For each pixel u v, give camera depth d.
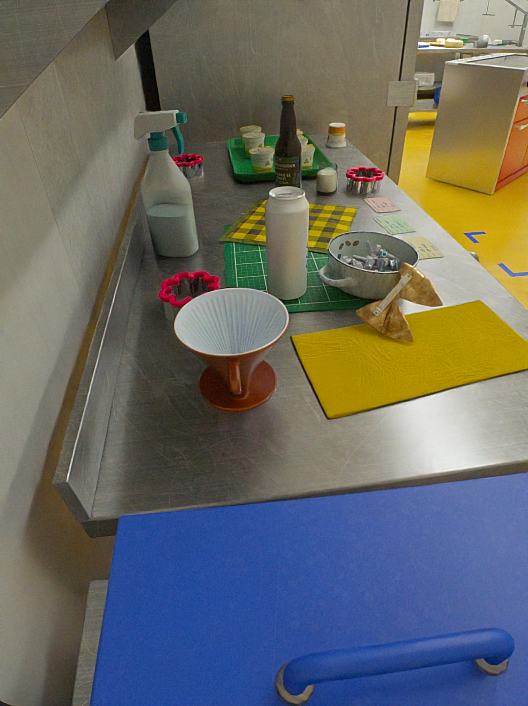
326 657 0.180
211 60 1.493
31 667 0.401
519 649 0.204
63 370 0.584
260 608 0.227
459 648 0.180
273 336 0.513
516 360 0.576
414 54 1.556
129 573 0.243
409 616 0.220
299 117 1.655
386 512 0.267
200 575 0.242
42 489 0.481
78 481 0.405
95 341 0.535
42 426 0.501
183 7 1.379
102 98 0.939
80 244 0.708
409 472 0.454
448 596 0.227
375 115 1.681
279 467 0.465
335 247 0.737
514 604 0.221
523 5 6.365
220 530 0.262
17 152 0.500
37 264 0.533
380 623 0.218
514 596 0.224
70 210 0.673
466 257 0.807
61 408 0.563
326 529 0.260
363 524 0.262
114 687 0.200
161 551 0.253
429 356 0.591
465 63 3.067
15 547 0.408
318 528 0.261
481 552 0.244
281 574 0.240
